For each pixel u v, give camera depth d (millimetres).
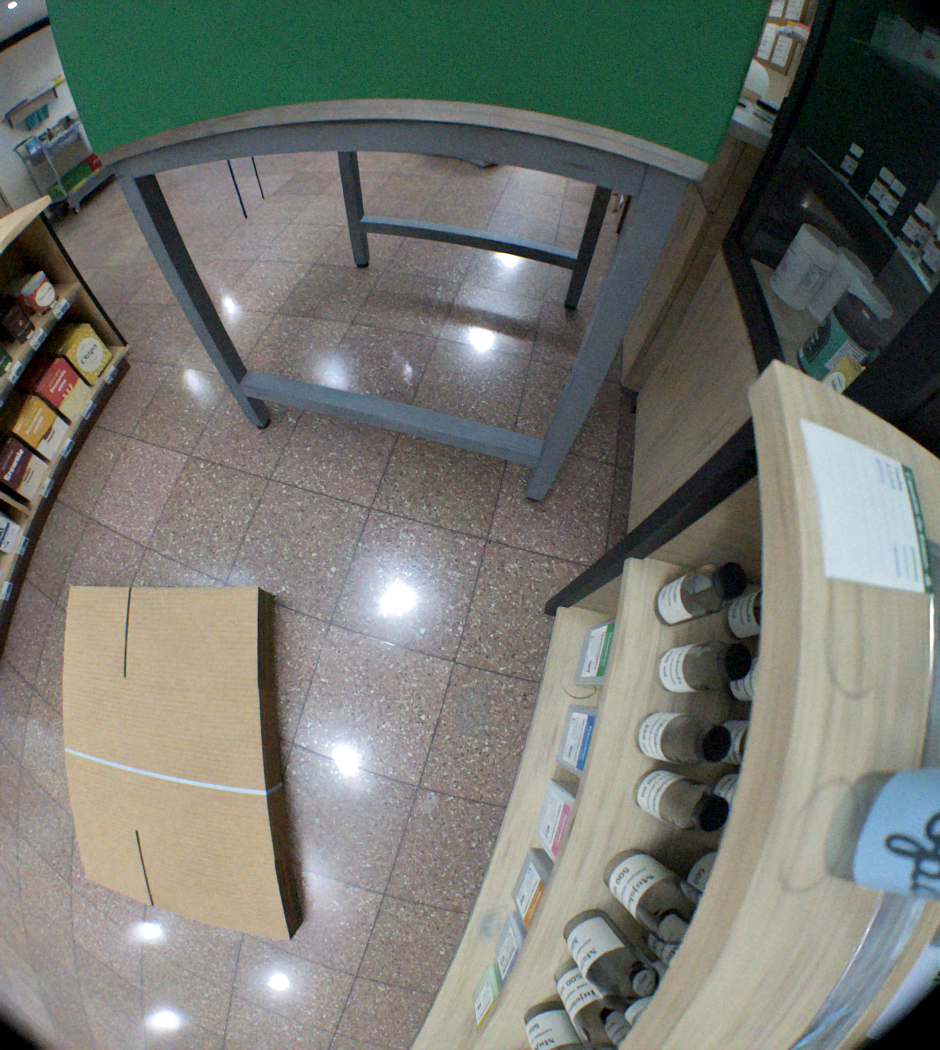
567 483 1153
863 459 203
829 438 207
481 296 1456
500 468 1167
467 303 1437
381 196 1790
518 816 712
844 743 134
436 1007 479
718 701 466
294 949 610
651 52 206
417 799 822
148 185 484
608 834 400
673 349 899
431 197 1783
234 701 805
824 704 145
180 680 813
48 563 1000
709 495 365
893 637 155
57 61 1020
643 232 408
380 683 934
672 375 883
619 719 463
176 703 789
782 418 221
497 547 1076
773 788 135
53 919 436
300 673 934
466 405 1250
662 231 396
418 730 891
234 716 791
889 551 175
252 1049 360
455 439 960
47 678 847
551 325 1404
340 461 1167
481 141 365
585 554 1071
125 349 1238
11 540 897
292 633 973
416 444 1192
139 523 1073
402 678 940
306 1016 488
